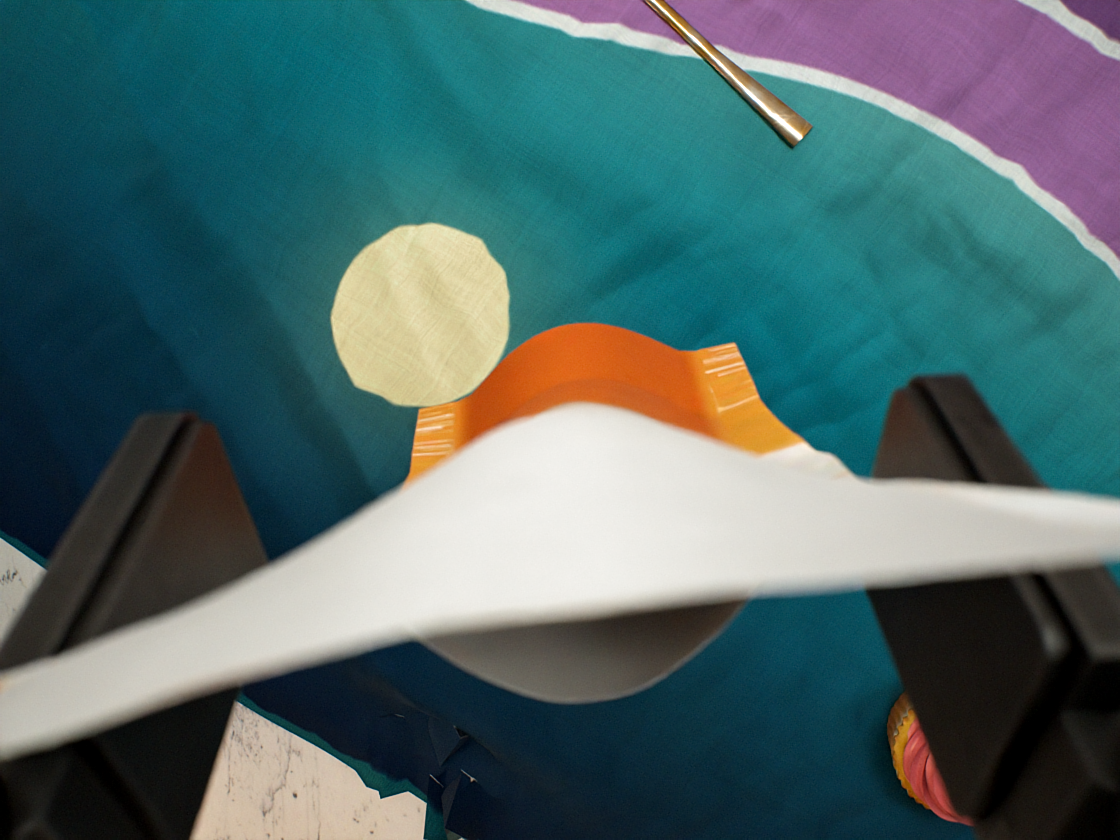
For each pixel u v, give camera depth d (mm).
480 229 410
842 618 419
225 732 95
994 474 79
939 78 386
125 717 74
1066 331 394
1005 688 72
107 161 417
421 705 425
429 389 419
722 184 401
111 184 418
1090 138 389
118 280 422
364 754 437
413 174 408
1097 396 401
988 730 76
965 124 391
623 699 429
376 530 54
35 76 414
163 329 424
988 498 60
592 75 399
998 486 77
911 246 395
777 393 409
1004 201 391
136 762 76
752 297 405
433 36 402
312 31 405
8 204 422
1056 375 401
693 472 58
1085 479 405
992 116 388
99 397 429
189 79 410
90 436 432
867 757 425
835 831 430
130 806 77
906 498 57
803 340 406
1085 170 390
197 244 418
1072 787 66
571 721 430
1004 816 78
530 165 402
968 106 388
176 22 408
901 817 427
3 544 441
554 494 53
